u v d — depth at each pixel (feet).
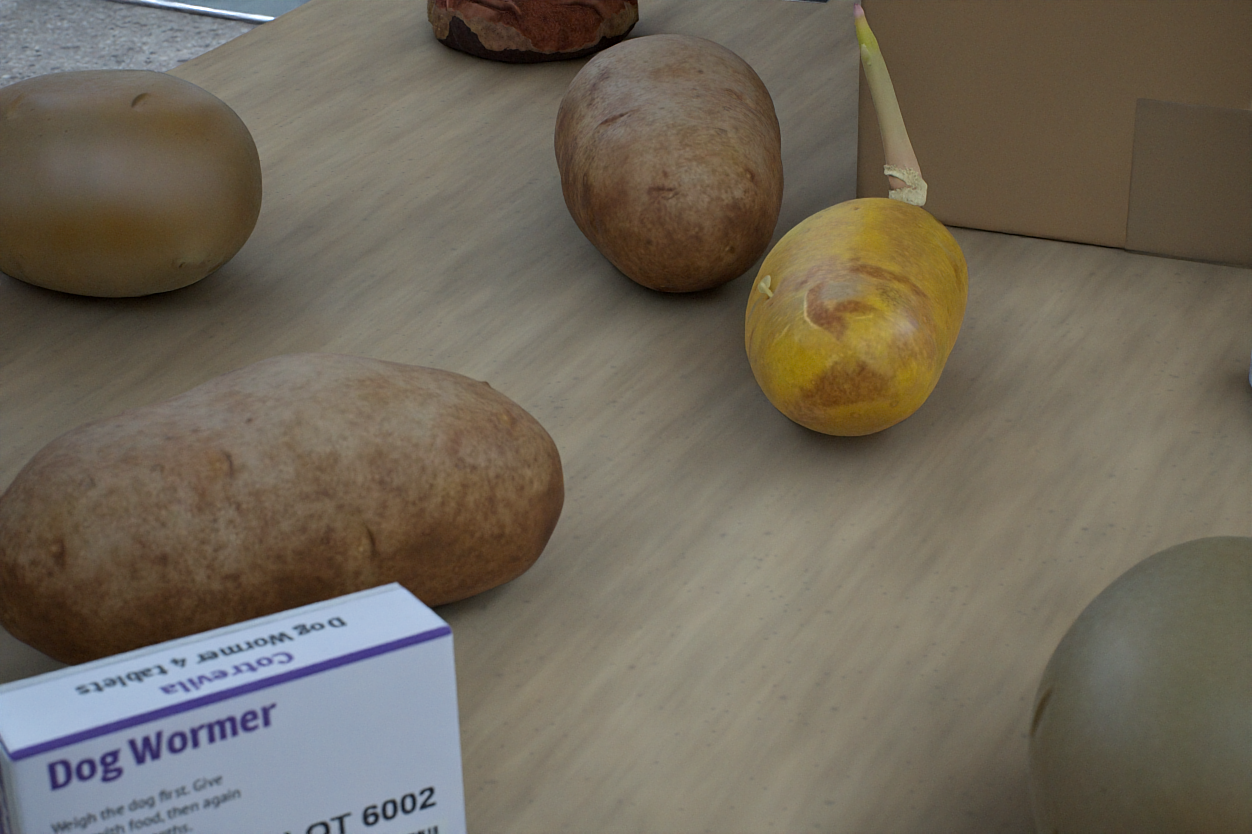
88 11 5.443
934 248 2.134
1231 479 2.053
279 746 1.453
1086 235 2.487
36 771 1.381
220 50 3.106
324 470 1.750
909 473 2.073
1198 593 1.498
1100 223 2.476
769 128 2.422
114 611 1.723
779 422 2.162
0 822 1.454
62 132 2.310
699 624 1.866
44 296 2.436
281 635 1.480
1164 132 2.410
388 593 1.523
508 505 1.822
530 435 1.857
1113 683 1.447
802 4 3.227
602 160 2.340
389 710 1.481
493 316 2.373
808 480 2.066
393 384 1.818
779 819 1.645
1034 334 2.312
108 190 2.288
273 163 2.750
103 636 1.731
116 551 1.714
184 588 1.726
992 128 2.478
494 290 2.427
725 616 1.876
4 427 2.183
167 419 1.787
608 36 3.049
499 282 2.445
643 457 2.109
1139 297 2.382
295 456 1.750
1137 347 2.283
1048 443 2.117
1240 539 1.584
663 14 3.201
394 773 1.501
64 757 1.386
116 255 2.309
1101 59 2.404
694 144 2.312
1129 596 1.523
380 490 1.760
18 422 2.191
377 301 2.410
